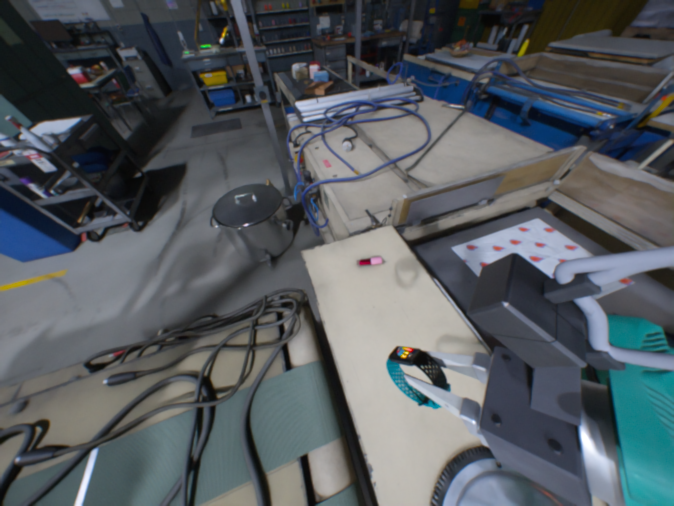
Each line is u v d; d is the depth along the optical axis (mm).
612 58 2735
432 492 349
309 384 488
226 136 3709
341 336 514
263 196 1716
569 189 882
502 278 109
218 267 1887
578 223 1032
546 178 905
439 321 524
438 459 373
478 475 352
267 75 4280
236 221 1569
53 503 395
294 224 2190
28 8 4316
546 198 1121
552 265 792
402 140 1190
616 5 4145
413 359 222
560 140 1424
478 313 107
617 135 1250
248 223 1556
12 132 2038
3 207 1684
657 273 851
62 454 429
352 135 1356
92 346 1502
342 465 410
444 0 6279
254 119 4157
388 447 386
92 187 1816
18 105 1966
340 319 541
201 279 1814
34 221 1855
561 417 130
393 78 2109
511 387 161
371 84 5212
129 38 4954
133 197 2366
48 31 4388
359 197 946
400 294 576
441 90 2187
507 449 143
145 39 5035
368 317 540
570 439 127
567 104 1427
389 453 381
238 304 1644
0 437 441
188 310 1636
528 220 945
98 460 428
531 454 130
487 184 761
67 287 1838
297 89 2337
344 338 511
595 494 122
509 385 163
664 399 92
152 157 3336
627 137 1264
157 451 431
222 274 1835
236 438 436
